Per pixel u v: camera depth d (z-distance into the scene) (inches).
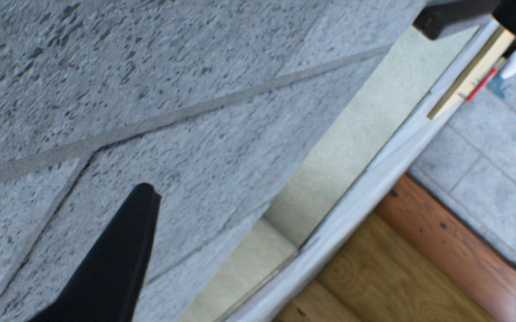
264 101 26.12
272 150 32.95
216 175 27.98
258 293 76.01
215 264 42.44
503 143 151.15
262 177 35.83
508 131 150.51
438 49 78.04
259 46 21.57
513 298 153.62
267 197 40.85
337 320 159.93
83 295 3.33
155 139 19.93
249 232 82.66
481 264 154.61
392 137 80.83
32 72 12.69
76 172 17.42
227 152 26.92
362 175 82.41
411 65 79.12
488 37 88.95
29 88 12.98
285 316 145.75
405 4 34.30
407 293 161.51
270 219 86.39
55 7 11.88
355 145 82.19
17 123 13.49
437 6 41.72
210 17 17.24
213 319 68.33
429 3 39.48
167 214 26.24
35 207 16.67
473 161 153.52
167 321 43.22
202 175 26.37
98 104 15.70
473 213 155.06
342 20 27.13
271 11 20.29
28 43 11.97
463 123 152.97
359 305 165.14
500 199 152.96
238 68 21.45
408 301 161.71
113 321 3.32
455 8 44.99
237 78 22.02
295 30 23.29
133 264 3.69
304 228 85.33
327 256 144.00
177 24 16.07
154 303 35.93
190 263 36.05
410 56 79.01
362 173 84.58
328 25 26.06
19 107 13.15
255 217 41.98
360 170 82.43
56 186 16.82
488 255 153.91
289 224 85.79
